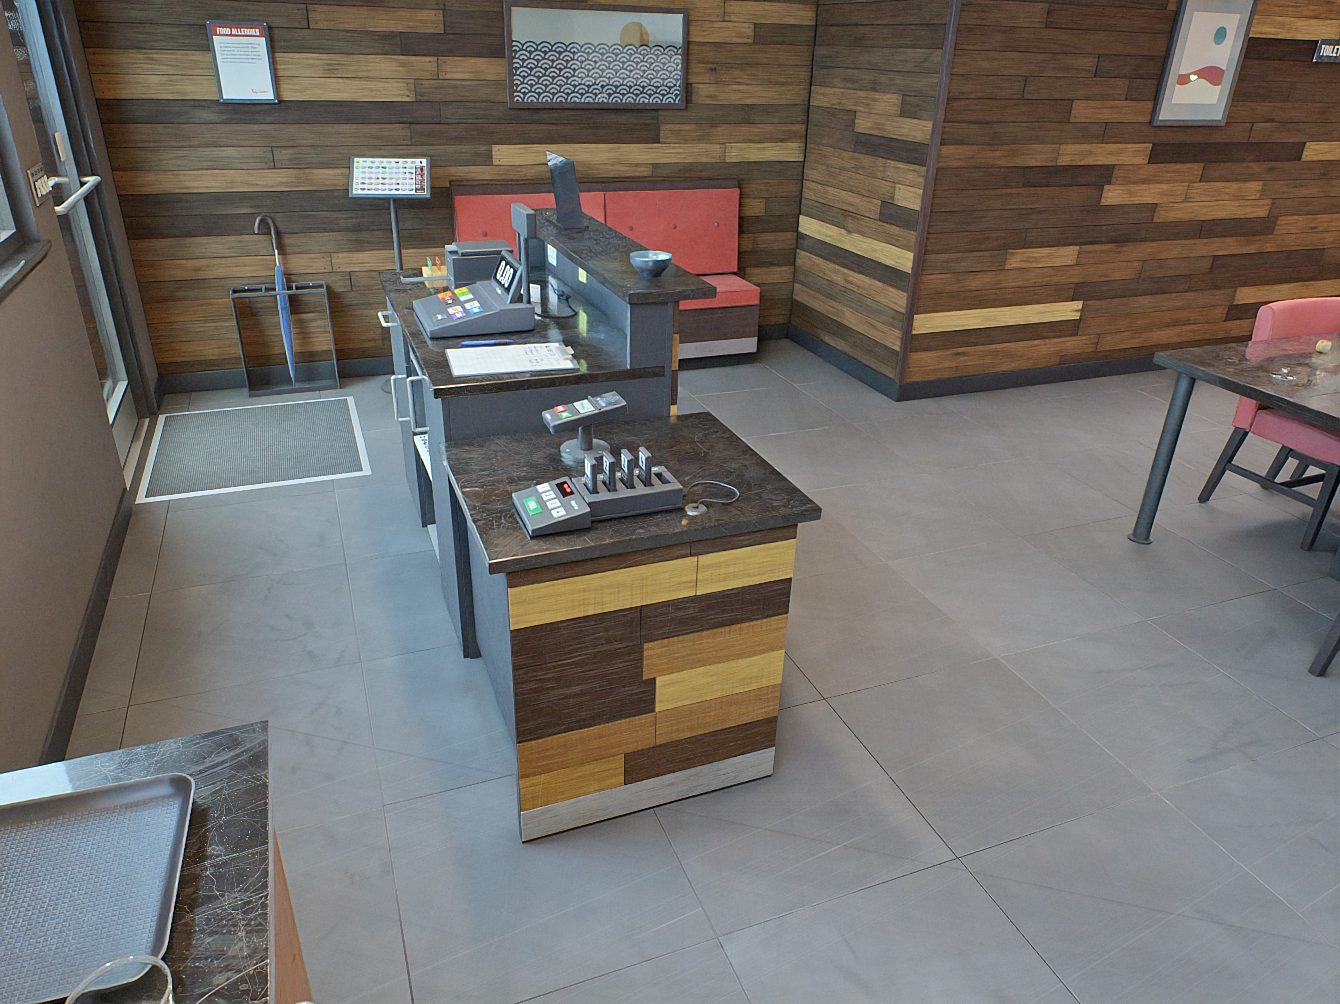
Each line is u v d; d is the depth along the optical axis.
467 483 2.044
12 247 2.688
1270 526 3.650
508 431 2.305
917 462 4.118
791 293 5.694
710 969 1.829
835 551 3.368
